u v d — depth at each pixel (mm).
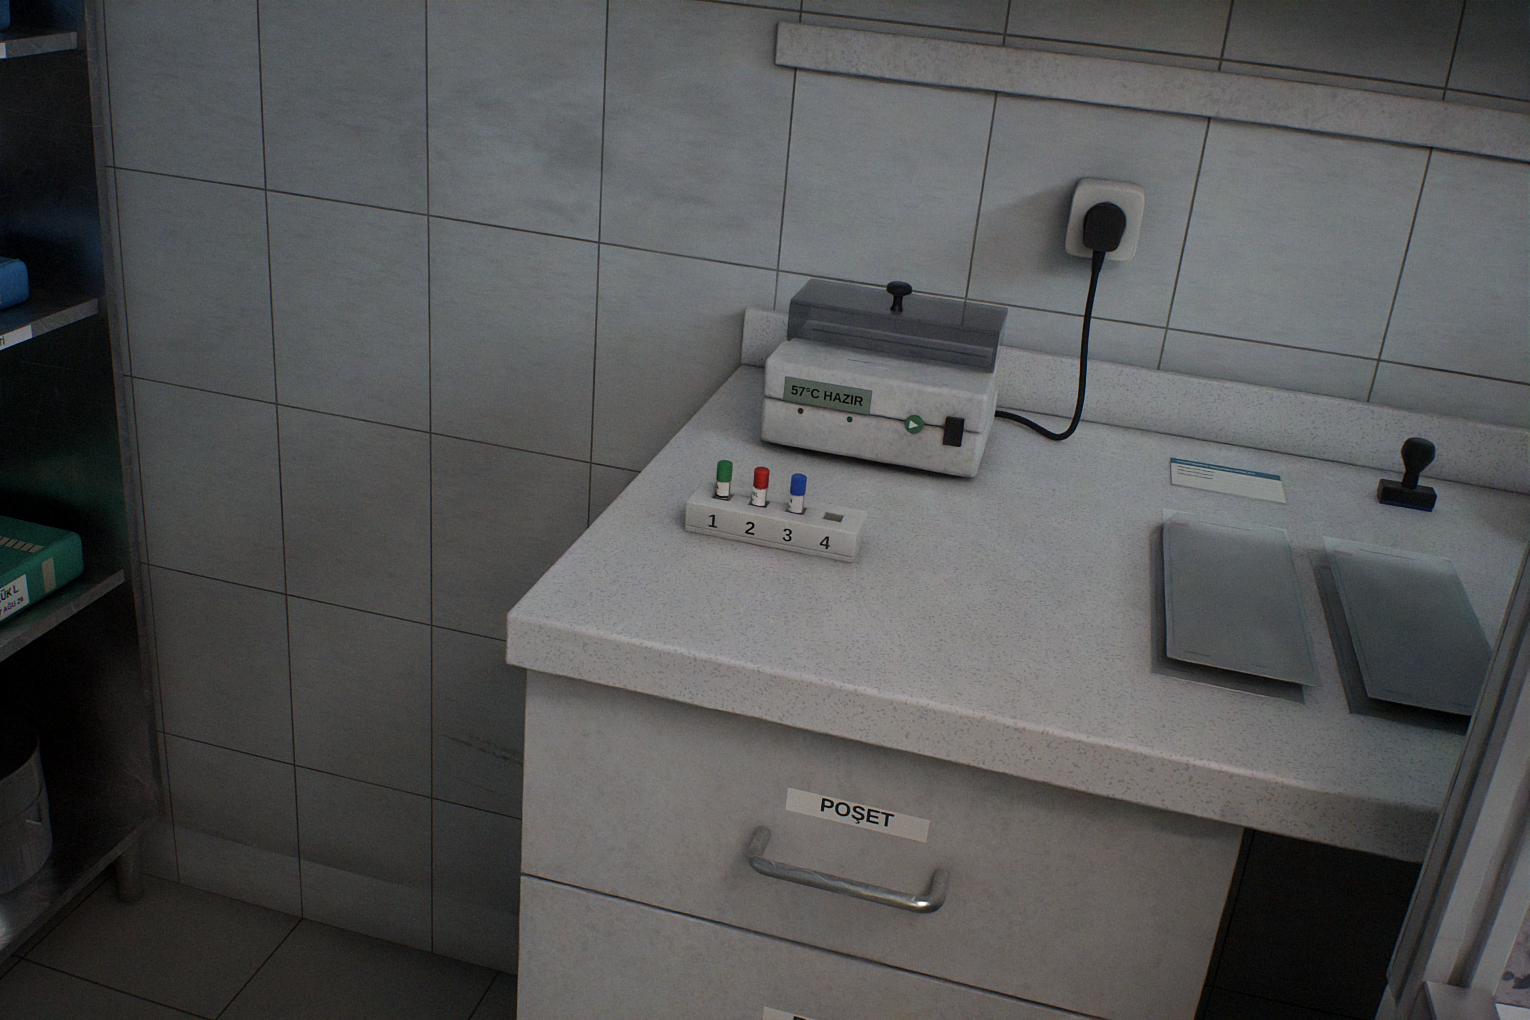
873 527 1121
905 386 1198
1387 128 1254
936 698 884
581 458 1591
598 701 978
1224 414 1371
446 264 1549
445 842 1842
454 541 1674
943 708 878
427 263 1554
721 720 958
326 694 1805
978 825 935
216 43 1526
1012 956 965
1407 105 1244
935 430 1205
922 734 887
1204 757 850
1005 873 943
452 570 1690
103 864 1825
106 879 1988
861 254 1427
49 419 1736
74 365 1698
